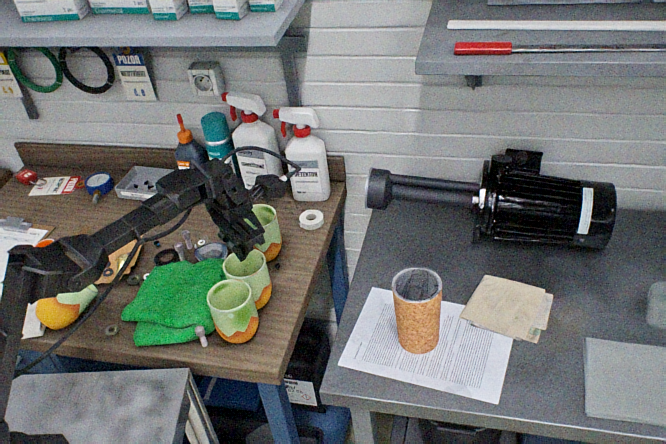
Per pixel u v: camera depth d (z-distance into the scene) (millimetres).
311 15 1372
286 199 1595
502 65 1044
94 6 1285
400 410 1188
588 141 1407
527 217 1347
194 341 1287
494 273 1384
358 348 1275
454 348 1248
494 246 1445
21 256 941
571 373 1177
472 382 1187
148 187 1682
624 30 1071
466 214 1536
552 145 1434
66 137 1773
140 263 1481
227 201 1147
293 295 1349
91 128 1730
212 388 2047
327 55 1426
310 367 1835
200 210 1603
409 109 1464
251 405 1991
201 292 1320
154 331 1286
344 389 1209
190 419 1295
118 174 1766
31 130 1788
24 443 1058
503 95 1385
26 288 916
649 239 1405
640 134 1368
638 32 1060
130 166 1761
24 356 1427
